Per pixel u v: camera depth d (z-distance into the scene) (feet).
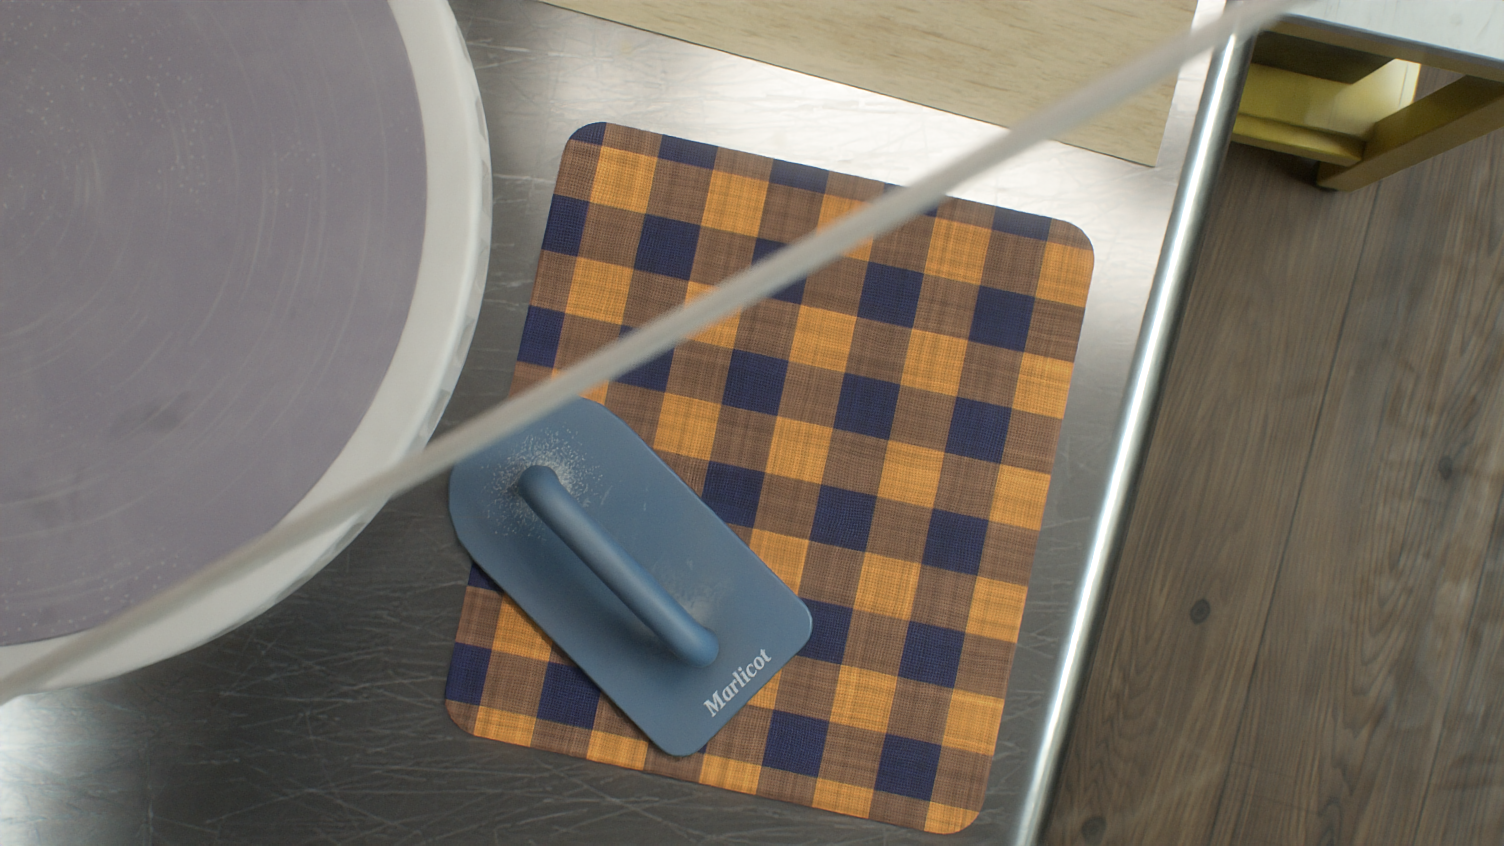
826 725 2.312
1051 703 2.325
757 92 2.344
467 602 2.312
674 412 2.323
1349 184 5.128
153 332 1.793
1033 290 2.334
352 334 1.796
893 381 2.328
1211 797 5.232
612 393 2.323
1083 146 2.341
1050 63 2.344
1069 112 0.726
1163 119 2.344
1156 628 5.246
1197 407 5.269
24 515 1.786
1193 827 5.228
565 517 2.175
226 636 2.312
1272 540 5.259
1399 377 5.280
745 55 2.339
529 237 2.334
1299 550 5.259
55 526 1.786
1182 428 5.267
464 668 2.309
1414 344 5.284
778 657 2.297
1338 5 3.745
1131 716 5.237
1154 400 2.357
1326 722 5.243
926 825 2.310
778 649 2.297
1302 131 4.851
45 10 1.803
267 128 1.802
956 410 2.328
